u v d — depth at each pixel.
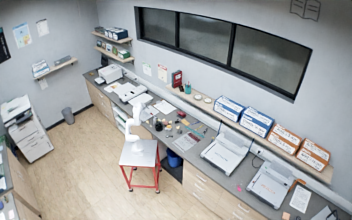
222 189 1.931
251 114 1.771
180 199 2.627
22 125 2.534
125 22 2.804
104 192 2.664
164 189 2.756
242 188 1.813
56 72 3.288
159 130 2.449
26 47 2.582
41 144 2.949
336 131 1.284
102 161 3.126
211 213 2.443
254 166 2.022
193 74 2.304
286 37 1.304
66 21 2.947
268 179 1.795
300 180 1.561
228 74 1.929
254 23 1.449
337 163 1.364
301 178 1.730
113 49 3.214
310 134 1.507
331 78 1.160
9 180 1.692
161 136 2.398
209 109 2.089
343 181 1.353
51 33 2.840
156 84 2.996
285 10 1.193
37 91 3.126
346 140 1.226
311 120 1.448
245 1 1.395
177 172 2.888
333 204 1.503
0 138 2.673
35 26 2.533
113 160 3.155
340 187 1.397
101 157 3.193
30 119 2.635
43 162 2.997
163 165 2.989
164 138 2.372
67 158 3.123
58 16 2.776
